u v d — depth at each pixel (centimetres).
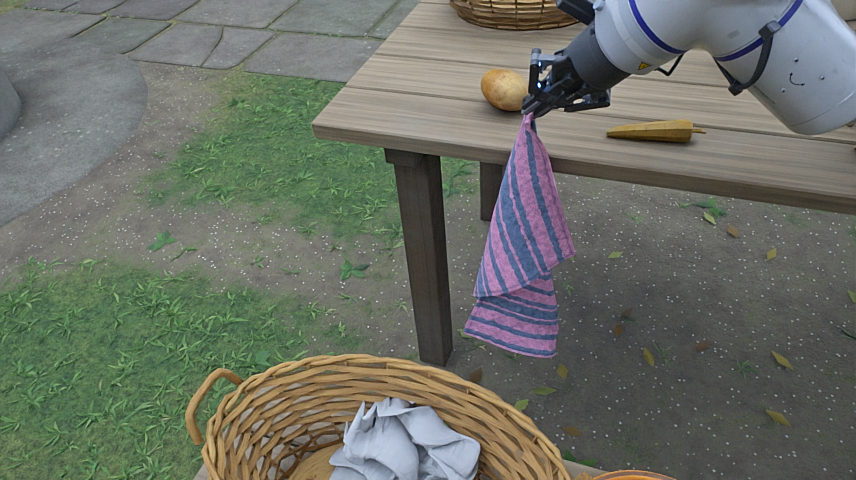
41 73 295.6
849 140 84.6
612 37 62.0
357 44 295.3
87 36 327.8
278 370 79.4
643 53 61.1
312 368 80.5
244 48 301.2
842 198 76.4
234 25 325.2
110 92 274.8
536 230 92.7
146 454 137.4
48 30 338.1
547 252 95.6
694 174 81.4
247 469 76.1
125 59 301.2
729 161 82.9
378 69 111.4
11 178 226.8
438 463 75.8
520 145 84.7
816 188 77.3
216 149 232.4
